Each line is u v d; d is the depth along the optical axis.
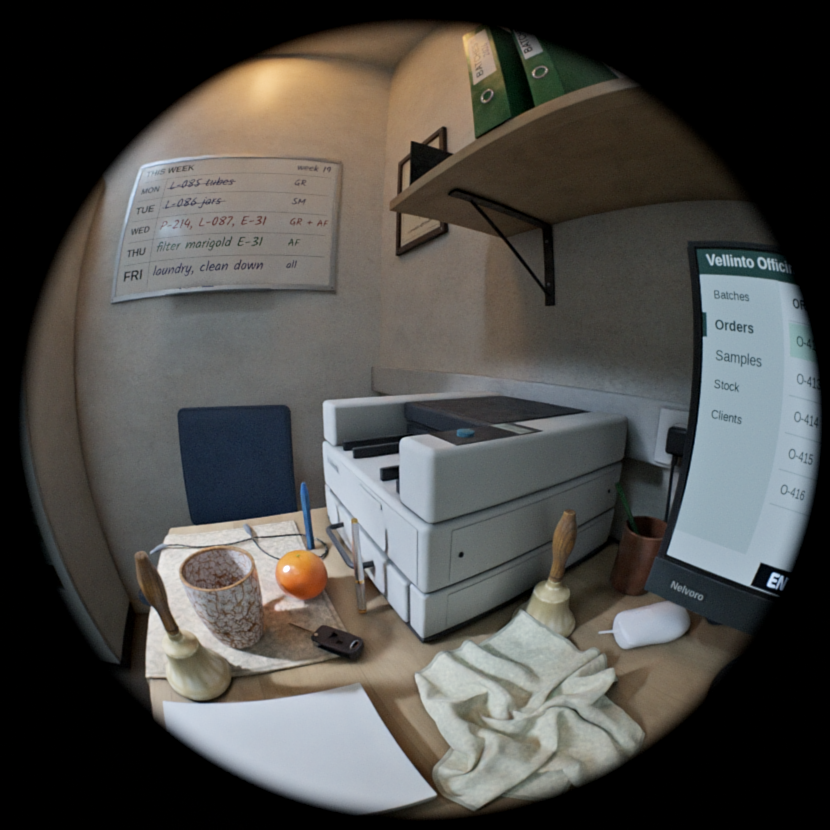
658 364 0.463
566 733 0.184
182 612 0.315
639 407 0.469
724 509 0.206
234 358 1.110
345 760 0.159
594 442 0.419
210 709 0.176
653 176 0.309
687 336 0.408
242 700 0.216
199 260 0.957
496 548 0.351
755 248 0.144
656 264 0.430
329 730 0.191
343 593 0.420
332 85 0.986
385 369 1.268
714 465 0.218
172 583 0.365
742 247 0.157
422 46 0.828
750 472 0.184
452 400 0.617
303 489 0.504
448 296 0.952
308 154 1.059
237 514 1.036
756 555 0.166
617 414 0.479
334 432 0.550
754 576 0.162
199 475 1.004
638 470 0.512
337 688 0.243
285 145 0.999
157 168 0.736
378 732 0.195
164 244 0.866
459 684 0.262
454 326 0.943
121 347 0.867
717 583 0.200
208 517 1.026
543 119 0.257
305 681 0.262
